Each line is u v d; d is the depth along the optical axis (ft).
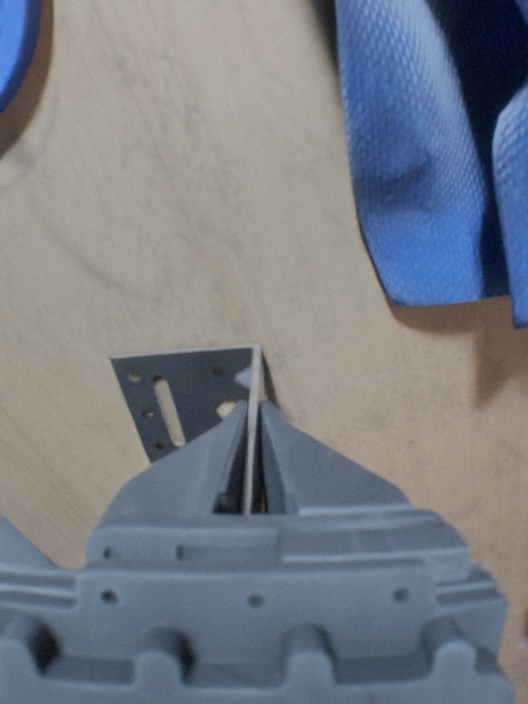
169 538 0.224
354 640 0.192
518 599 0.936
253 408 0.458
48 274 0.520
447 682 0.176
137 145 0.432
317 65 0.381
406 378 0.580
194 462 0.315
